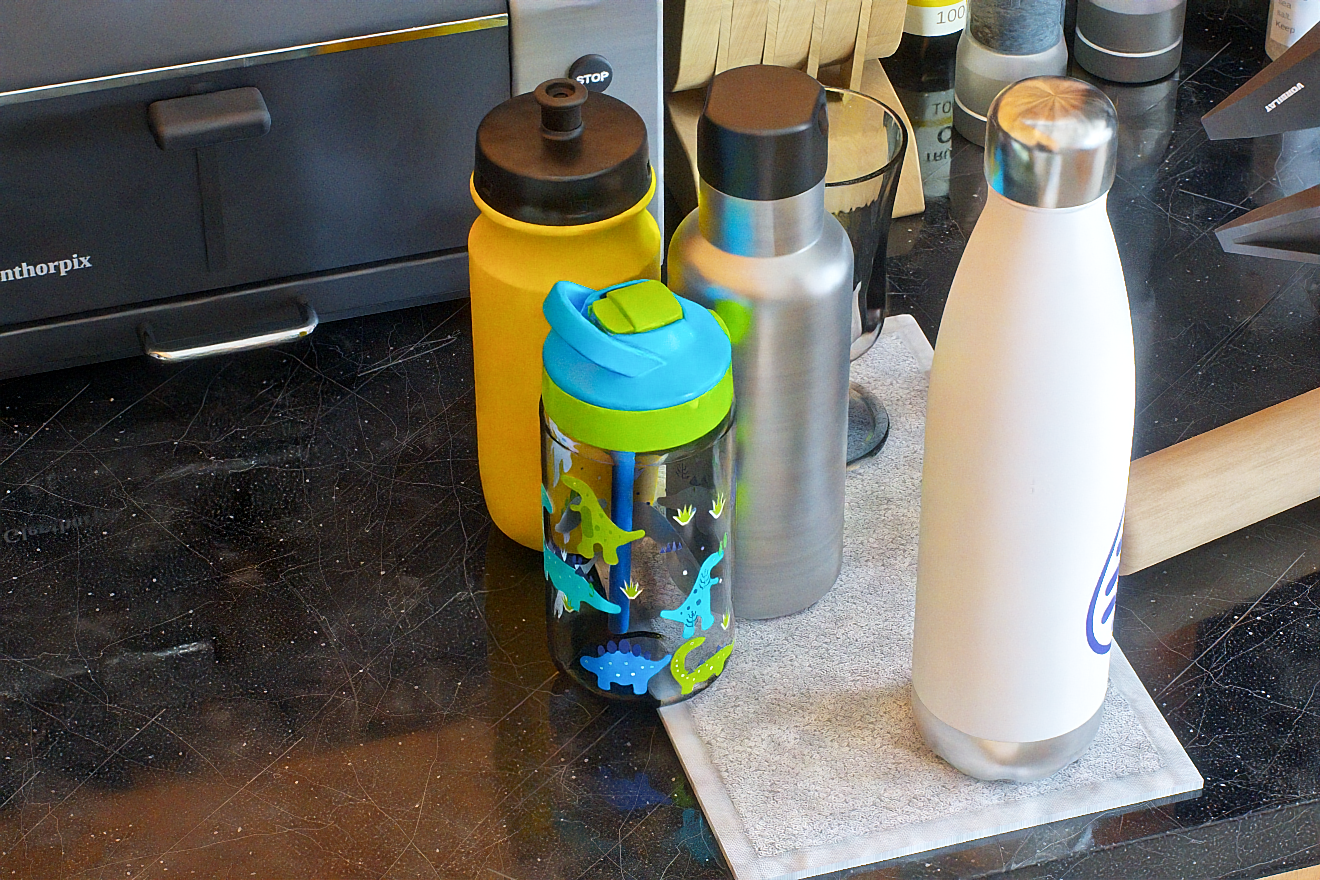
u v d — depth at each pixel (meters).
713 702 1.292
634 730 1.286
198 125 1.363
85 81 1.367
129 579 1.359
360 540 1.378
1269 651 1.320
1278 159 1.602
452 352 1.482
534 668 1.314
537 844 1.237
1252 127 1.244
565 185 1.251
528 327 1.288
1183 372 1.467
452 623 1.336
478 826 1.244
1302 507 1.392
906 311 1.505
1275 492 1.360
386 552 1.372
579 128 1.270
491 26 1.408
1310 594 1.347
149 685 1.308
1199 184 1.585
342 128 1.418
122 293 1.434
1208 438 1.362
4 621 1.338
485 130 1.275
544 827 1.244
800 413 1.267
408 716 1.293
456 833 1.242
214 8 1.376
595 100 1.291
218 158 1.408
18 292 1.418
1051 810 1.244
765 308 1.233
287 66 1.392
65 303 1.428
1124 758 1.266
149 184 1.406
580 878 1.223
